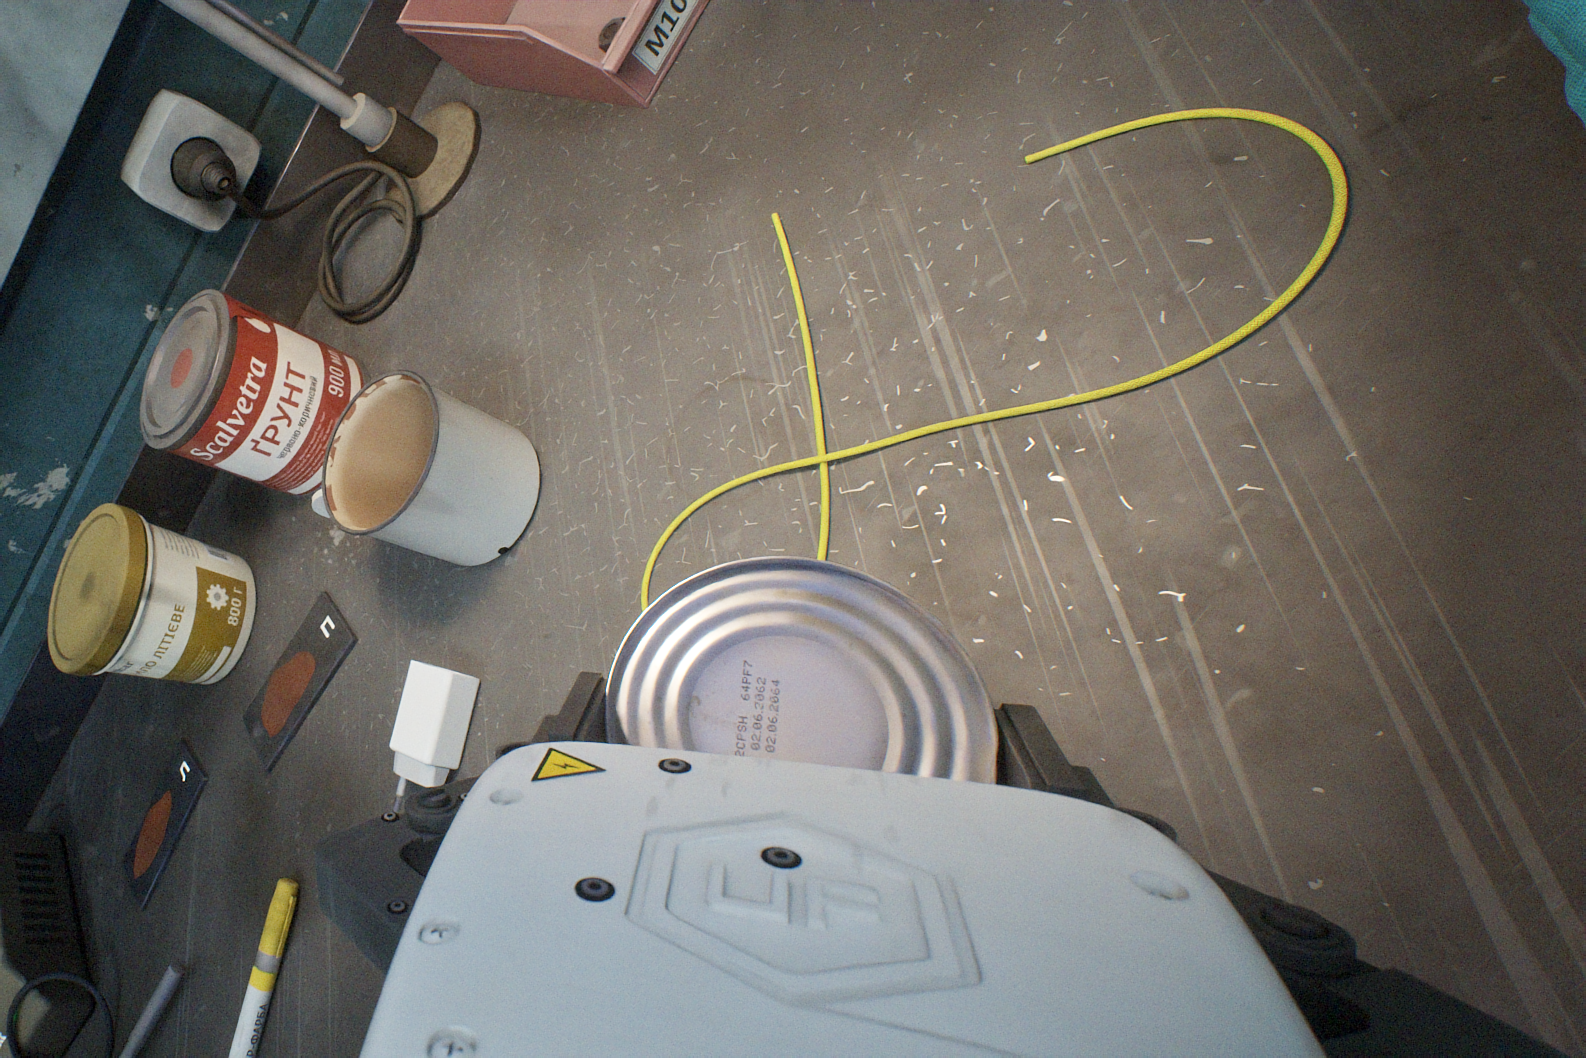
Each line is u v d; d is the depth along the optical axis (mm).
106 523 650
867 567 347
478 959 115
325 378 609
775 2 458
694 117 478
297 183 688
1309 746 246
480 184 605
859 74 410
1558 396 231
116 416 729
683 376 436
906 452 348
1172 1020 96
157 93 630
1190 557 276
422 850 183
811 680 207
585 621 440
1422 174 261
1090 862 122
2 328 664
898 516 343
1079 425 307
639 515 433
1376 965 227
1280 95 291
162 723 727
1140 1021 96
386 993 115
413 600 539
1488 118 254
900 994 101
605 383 473
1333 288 268
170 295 703
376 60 669
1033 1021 97
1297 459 264
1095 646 287
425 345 601
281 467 615
